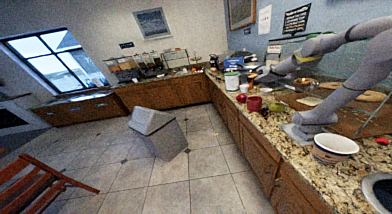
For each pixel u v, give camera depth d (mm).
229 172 1216
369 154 408
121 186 1270
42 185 955
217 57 1976
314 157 420
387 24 229
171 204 1046
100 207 1118
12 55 2357
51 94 2831
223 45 2515
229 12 1951
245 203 968
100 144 1992
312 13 829
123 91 2295
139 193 1175
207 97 2554
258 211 911
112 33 2237
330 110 384
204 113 2346
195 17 2199
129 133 2145
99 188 1290
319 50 384
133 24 2184
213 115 2227
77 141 2187
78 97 2704
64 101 2484
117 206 1102
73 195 1267
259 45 1497
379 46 217
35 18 2027
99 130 2418
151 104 2519
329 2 725
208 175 1224
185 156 1486
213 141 1637
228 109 1274
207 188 1115
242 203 971
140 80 2384
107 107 2570
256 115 711
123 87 2254
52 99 2870
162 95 2416
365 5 595
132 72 2379
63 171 1590
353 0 629
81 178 1444
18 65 2419
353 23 654
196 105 2722
